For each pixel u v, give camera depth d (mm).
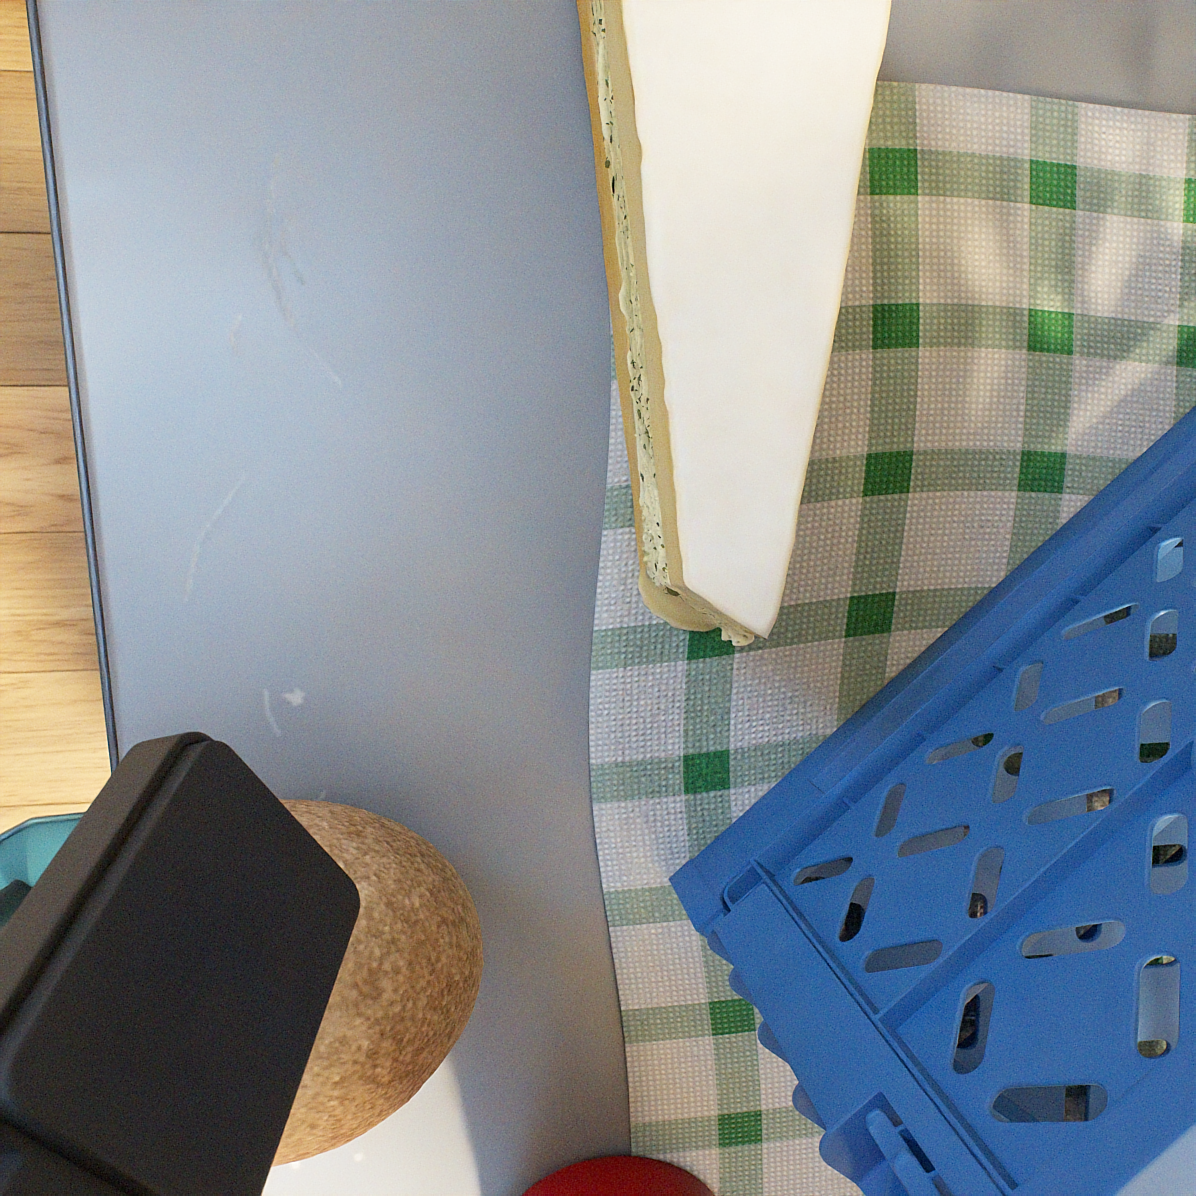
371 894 161
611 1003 230
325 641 207
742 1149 240
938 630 224
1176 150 210
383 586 206
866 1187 132
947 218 207
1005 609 214
